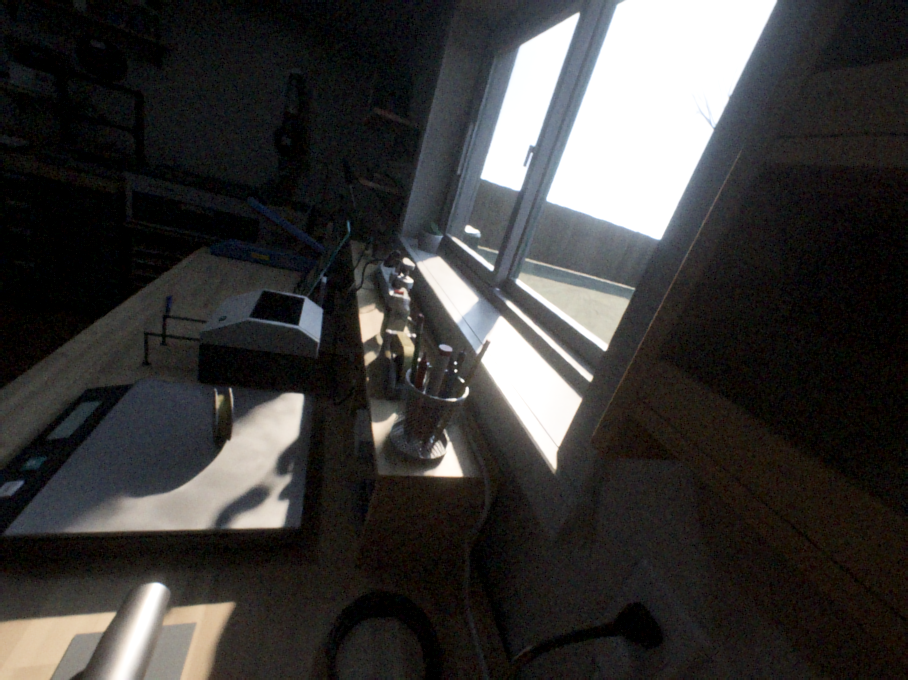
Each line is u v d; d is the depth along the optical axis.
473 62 1.372
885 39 0.176
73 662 0.342
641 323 0.351
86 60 2.059
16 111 2.385
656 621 0.303
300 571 0.474
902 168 0.141
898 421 0.198
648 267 0.359
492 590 0.542
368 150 2.990
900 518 0.128
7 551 0.387
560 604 0.413
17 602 0.370
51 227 2.091
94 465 0.473
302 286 1.079
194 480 0.494
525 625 0.462
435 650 0.423
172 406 0.601
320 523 0.541
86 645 0.355
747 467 0.173
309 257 1.528
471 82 1.398
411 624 0.449
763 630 0.243
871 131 0.151
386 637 0.435
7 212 2.015
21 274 2.148
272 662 0.385
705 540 0.284
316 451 0.665
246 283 1.255
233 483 0.507
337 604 0.452
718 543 0.276
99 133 2.532
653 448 0.265
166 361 0.769
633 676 0.301
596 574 0.374
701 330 0.227
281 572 0.466
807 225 0.213
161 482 0.478
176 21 2.400
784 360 0.249
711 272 0.209
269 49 2.575
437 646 0.426
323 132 2.860
